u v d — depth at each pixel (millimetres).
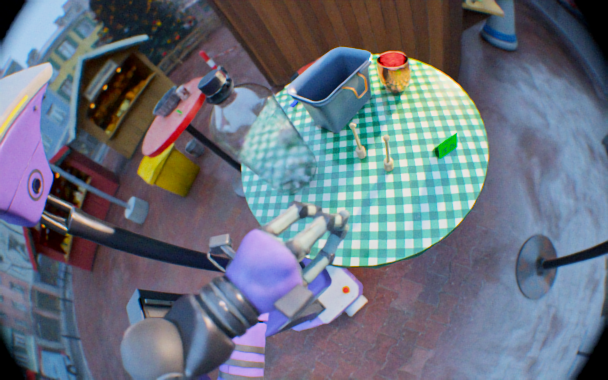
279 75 2374
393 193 396
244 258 163
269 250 167
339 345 1128
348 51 441
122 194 3962
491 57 1395
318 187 475
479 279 914
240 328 140
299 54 1908
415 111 445
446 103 414
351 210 420
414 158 403
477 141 347
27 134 95
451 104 407
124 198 3769
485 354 654
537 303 582
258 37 1836
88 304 3336
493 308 778
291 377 1122
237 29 1786
